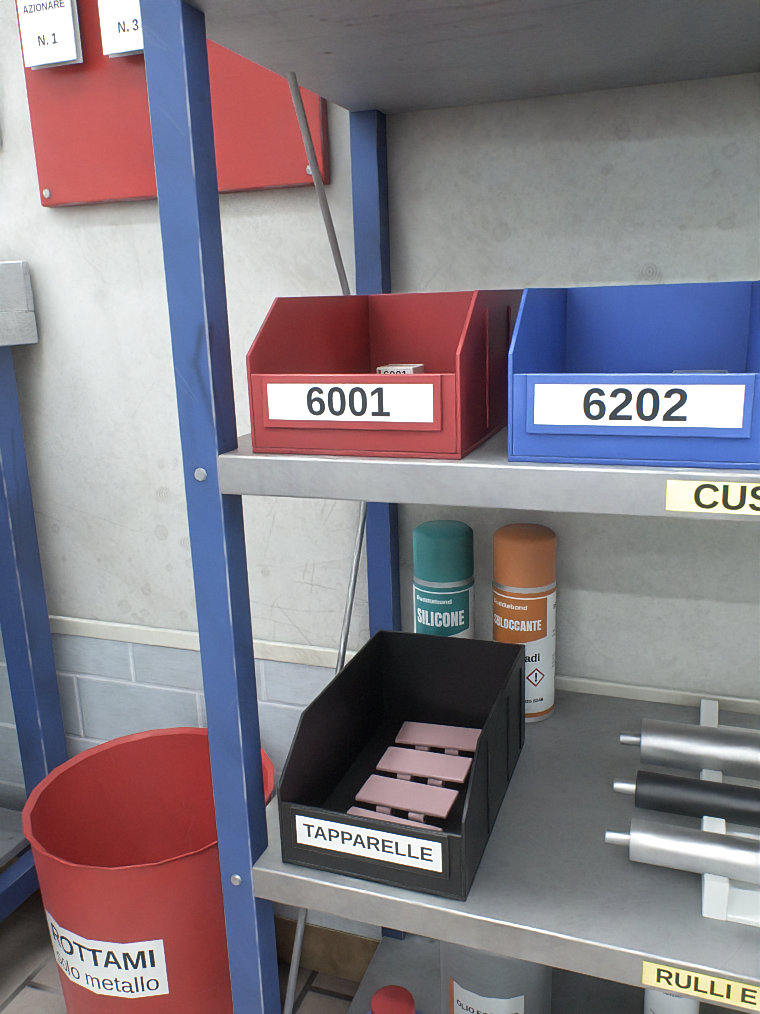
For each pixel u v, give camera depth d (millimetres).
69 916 868
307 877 645
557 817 708
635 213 799
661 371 697
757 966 547
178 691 1124
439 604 860
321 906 645
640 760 749
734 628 861
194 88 529
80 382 1064
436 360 760
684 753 730
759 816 654
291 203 912
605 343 707
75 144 962
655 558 871
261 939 681
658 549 868
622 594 892
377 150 835
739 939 570
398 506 956
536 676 854
